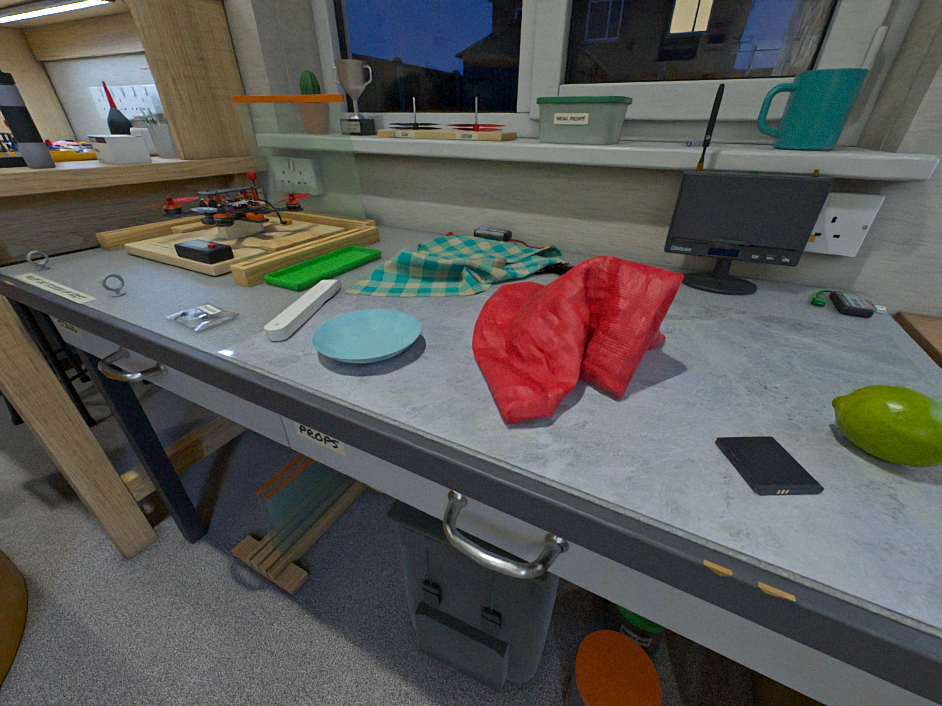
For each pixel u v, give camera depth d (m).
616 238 0.742
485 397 0.369
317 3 0.988
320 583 0.963
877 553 0.239
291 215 0.955
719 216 0.578
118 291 0.572
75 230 0.808
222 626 0.881
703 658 0.837
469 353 0.438
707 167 0.592
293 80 1.000
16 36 1.269
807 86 0.543
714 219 0.583
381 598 0.934
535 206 0.786
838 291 0.583
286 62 0.973
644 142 0.772
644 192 0.688
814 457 0.307
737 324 0.508
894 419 0.280
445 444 0.318
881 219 0.568
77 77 1.282
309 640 0.858
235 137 0.996
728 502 0.269
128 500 0.974
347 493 1.148
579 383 0.390
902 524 0.256
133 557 1.017
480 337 0.446
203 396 0.536
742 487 0.281
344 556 1.023
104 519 0.937
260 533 1.077
